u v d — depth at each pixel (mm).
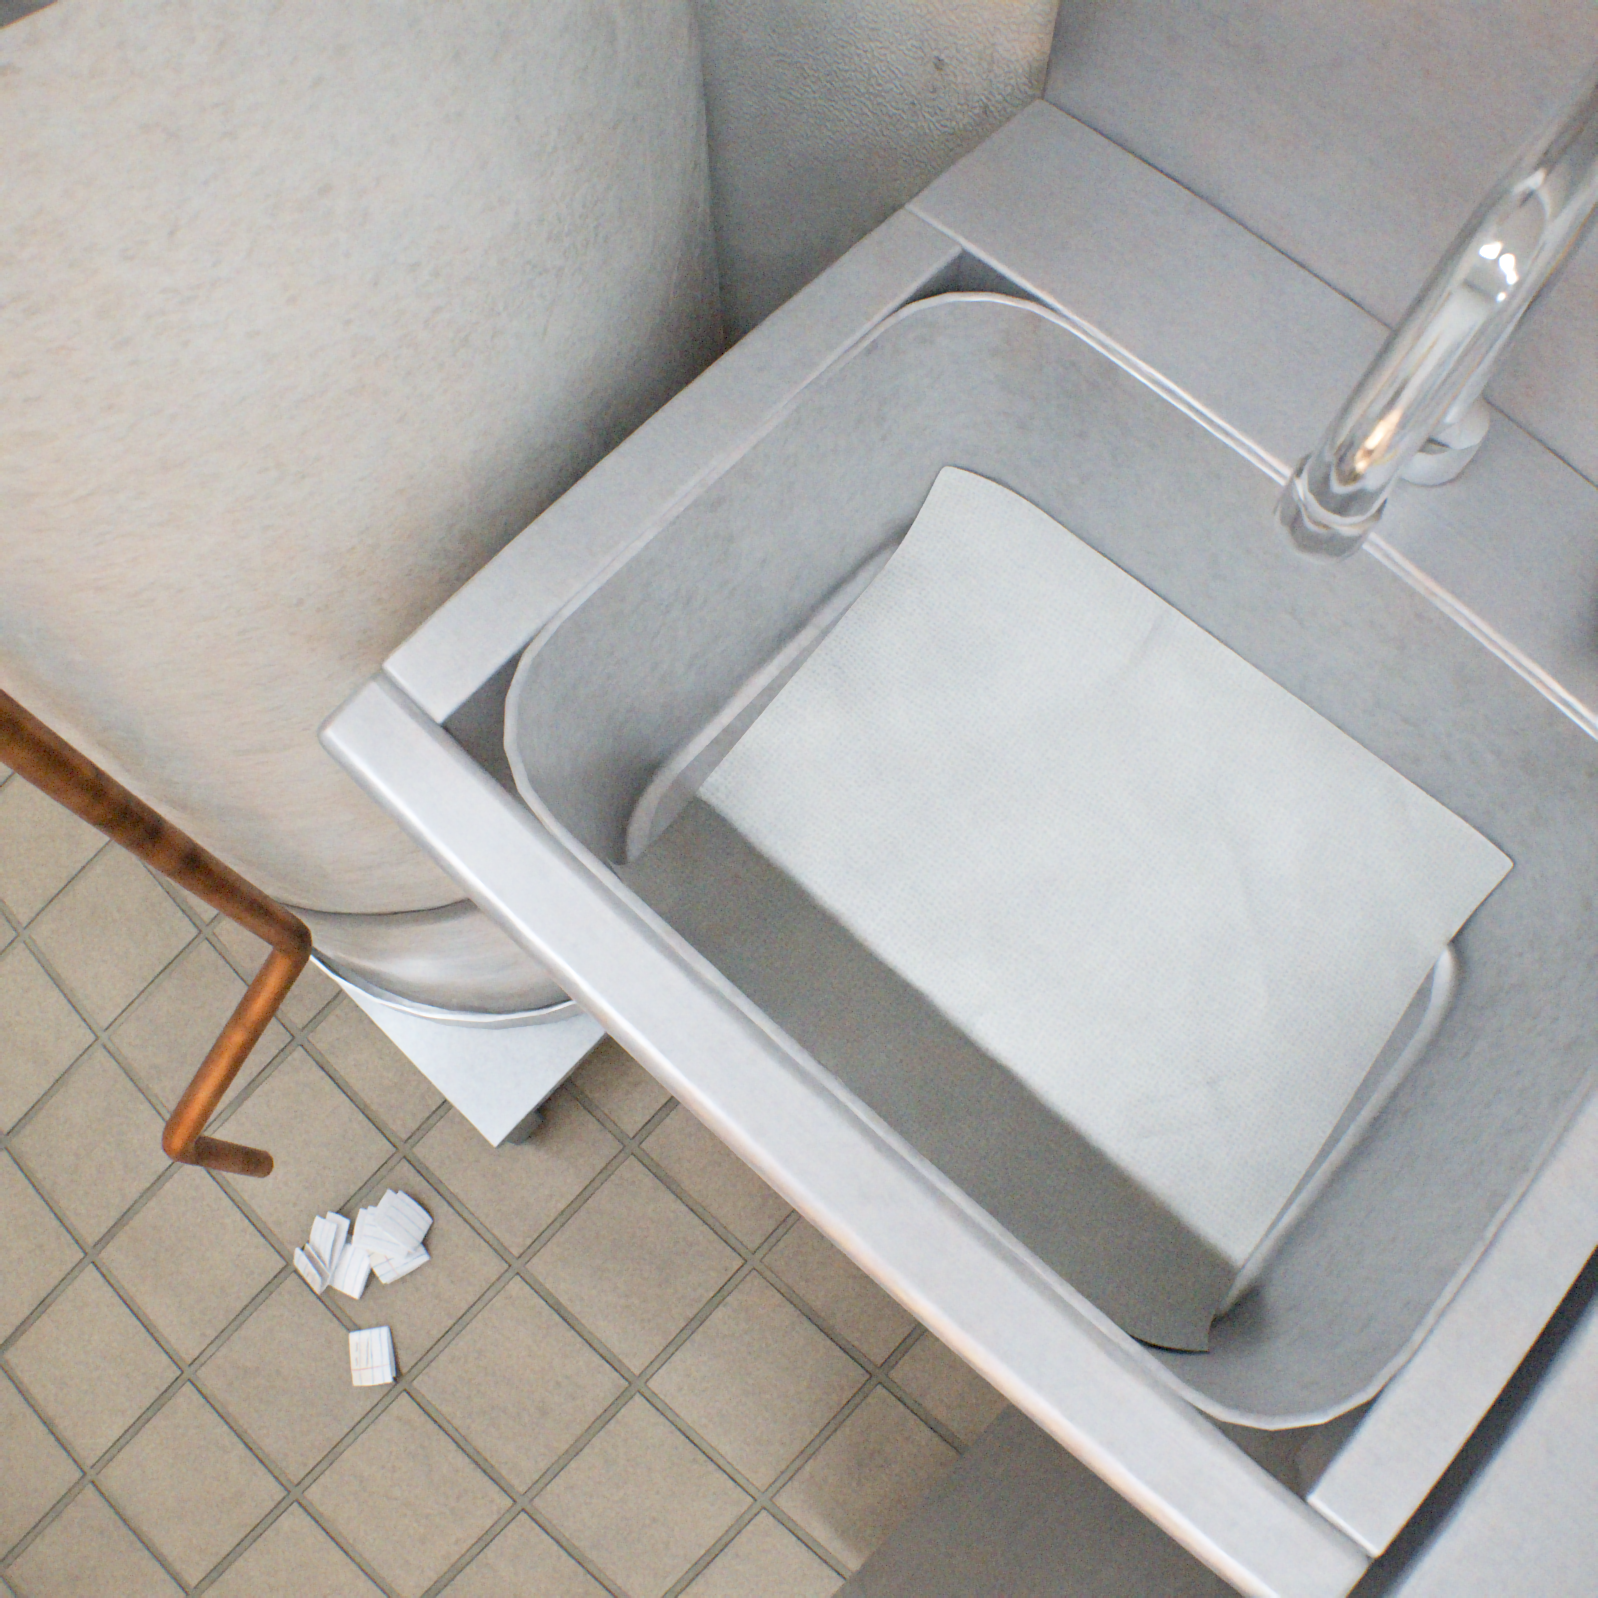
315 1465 1105
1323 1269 431
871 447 508
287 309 350
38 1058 1230
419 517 466
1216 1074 503
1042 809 538
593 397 498
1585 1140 358
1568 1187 353
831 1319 1153
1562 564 422
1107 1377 339
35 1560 1062
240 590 448
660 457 436
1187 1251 481
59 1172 1192
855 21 564
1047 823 536
